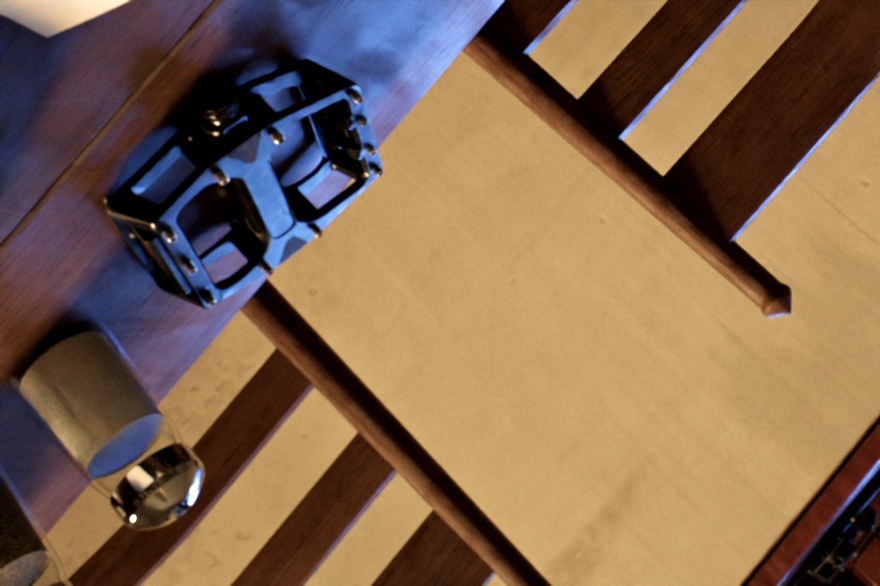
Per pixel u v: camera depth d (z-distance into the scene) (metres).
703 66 1.734
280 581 0.998
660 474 1.599
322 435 1.723
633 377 1.640
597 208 1.715
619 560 1.582
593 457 1.625
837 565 1.562
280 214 0.531
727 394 1.605
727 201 0.907
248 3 0.474
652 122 1.730
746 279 0.888
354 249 1.786
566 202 1.728
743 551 1.550
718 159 0.918
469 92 1.809
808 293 1.615
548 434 1.647
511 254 1.727
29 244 0.464
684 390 1.620
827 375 1.582
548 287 1.701
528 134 1.769
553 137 1.759
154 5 0.437
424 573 0.986
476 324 1.712
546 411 1.656
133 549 1.016
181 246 0.489
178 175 0.506
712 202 0.909
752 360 1.609
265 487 1.723
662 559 1.570
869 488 1.627
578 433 1.638
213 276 0.573
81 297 0.507
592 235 1.706
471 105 1.803
